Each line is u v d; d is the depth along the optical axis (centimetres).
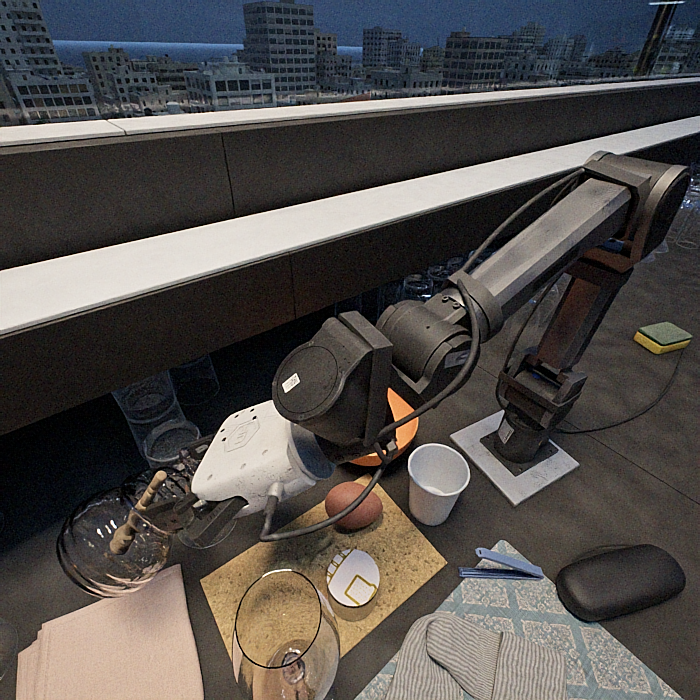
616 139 110.6
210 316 45.4
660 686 41.0
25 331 34.4
